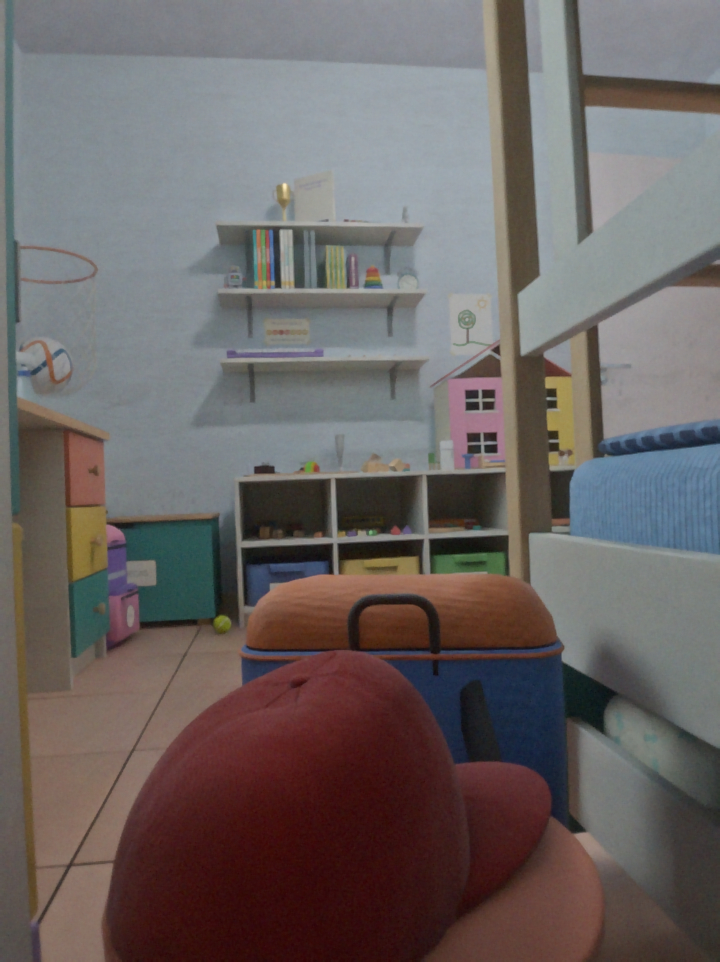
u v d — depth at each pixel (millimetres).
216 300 3124
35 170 3030
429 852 302
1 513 328
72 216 3047
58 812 1075
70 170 3050
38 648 1788
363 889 279
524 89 853
